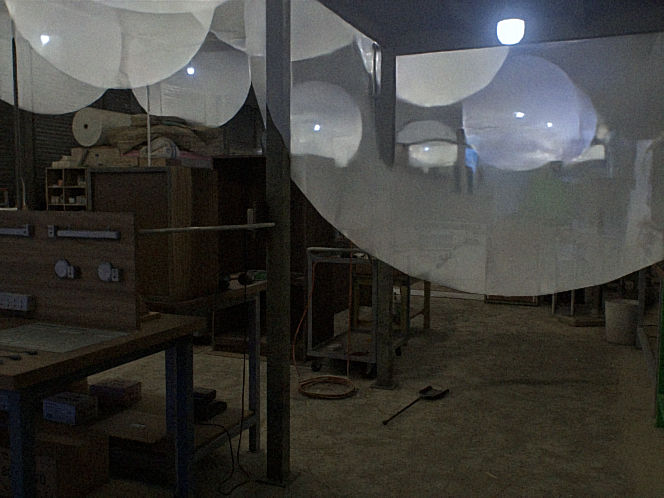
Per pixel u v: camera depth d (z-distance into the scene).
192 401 2.084
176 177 2.261
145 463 2.377
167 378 2.305
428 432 3.144
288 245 2.543
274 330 2.535
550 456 2.859
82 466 2.053
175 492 2.128
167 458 2.332
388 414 3.403
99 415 2.797
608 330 5.176
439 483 2.579
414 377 4.115
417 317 6.214
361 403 3.584
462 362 4.503
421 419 3.329
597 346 5.025
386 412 3.435
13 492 1.484
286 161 2.499
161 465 2.346
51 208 11.467
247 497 2.448
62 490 1.976
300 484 2.562
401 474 2.661
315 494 2.476
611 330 5.143
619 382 4.032
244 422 2.775
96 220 1.919
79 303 1.972
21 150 12.450
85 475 2.067
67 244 1.974
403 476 2.642
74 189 11.418
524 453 2.891
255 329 2.837
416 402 3.608
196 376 4.106
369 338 4.639
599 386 3.942
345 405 3.547
